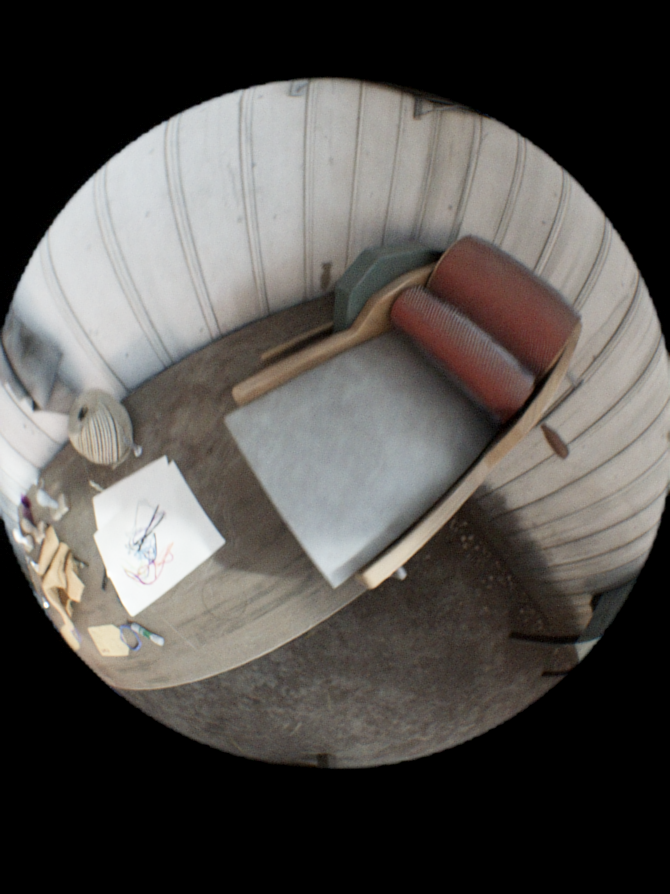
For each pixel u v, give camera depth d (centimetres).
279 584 26.7
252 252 39.3
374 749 38.8
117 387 39.1
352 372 32.7
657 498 16.3
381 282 30.7
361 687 66.6
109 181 10.7
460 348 27.3
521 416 22.5
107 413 27.9
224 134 16.6
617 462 34.6
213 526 29.5
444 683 64.1
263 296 49.0
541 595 75.9
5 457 17.1
